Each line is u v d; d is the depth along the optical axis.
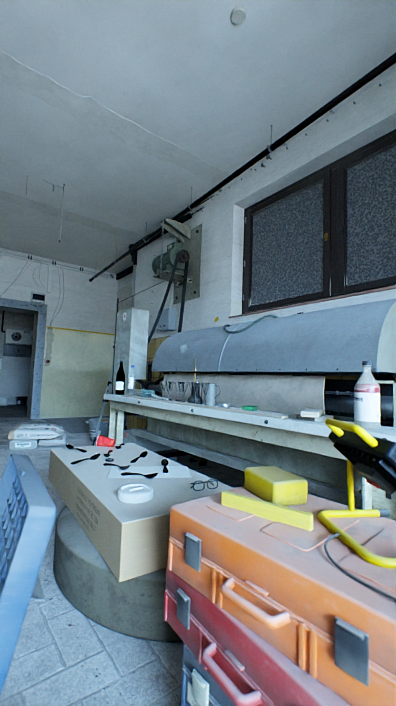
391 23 2.195
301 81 2.639
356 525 0.777
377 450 0.644
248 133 3.212
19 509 0.722
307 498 0.948
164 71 2.595
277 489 0.866
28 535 0.527
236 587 0.672
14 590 0.514
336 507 0.886
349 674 0.493
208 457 2.102
